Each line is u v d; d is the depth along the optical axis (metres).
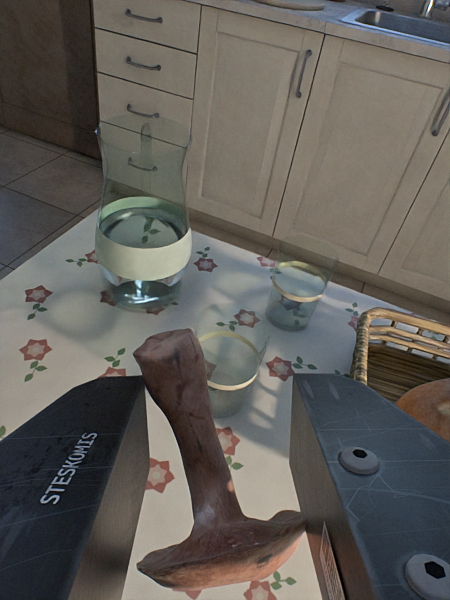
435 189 1.423
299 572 0.331
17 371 0.431
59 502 0.061
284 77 1.415
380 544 0.054
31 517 0.059
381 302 0.581
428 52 1.194
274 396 0.448
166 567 0.077
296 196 1.648
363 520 0.057
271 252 1.904
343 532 0.060
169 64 1.547
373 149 1.431
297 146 1.531
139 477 0.091
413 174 1.424
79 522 0.058
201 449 0.092
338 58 1.314
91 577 0.056
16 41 2.086
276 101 1.470
